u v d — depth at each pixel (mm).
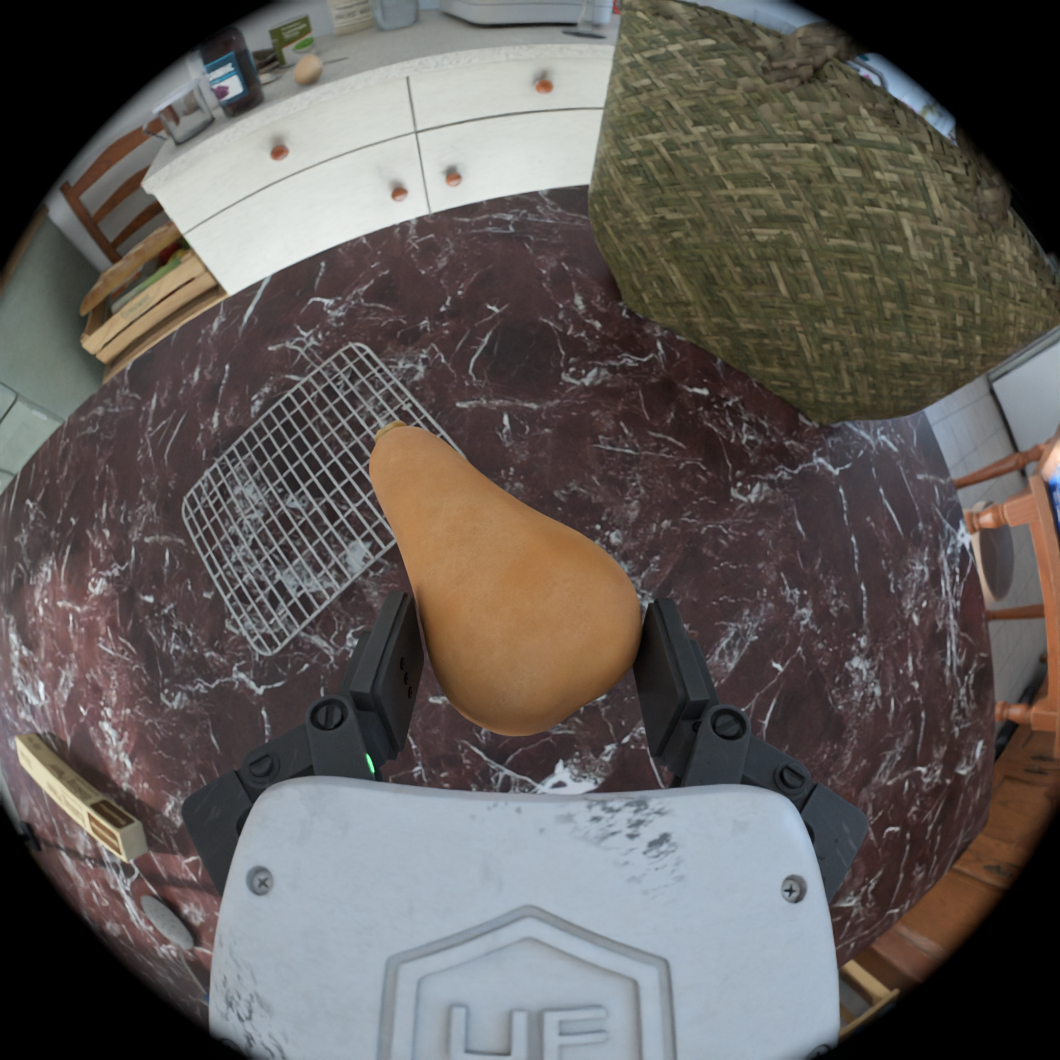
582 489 362
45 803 242
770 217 214
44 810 238
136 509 340
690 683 95
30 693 279
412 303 390
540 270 403
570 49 332
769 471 374
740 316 322
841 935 277
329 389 370
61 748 273
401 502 133
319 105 323
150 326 632
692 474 369
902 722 334
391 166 494
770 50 92
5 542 313
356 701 92
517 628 102
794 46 79
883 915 279
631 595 119
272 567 339
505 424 370
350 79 294
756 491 370
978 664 349
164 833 276
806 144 144
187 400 364
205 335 379
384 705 94
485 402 373
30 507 328
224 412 363
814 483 375
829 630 350
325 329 382
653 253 315
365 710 93
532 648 101
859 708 337
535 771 320
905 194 126
